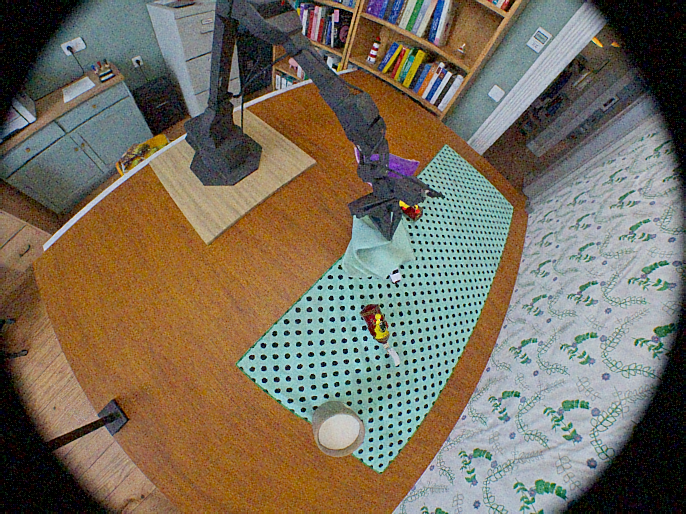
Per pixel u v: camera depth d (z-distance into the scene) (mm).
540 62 655
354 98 304
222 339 393
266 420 346
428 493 284
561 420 208
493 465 244
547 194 710
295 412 365
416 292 525
